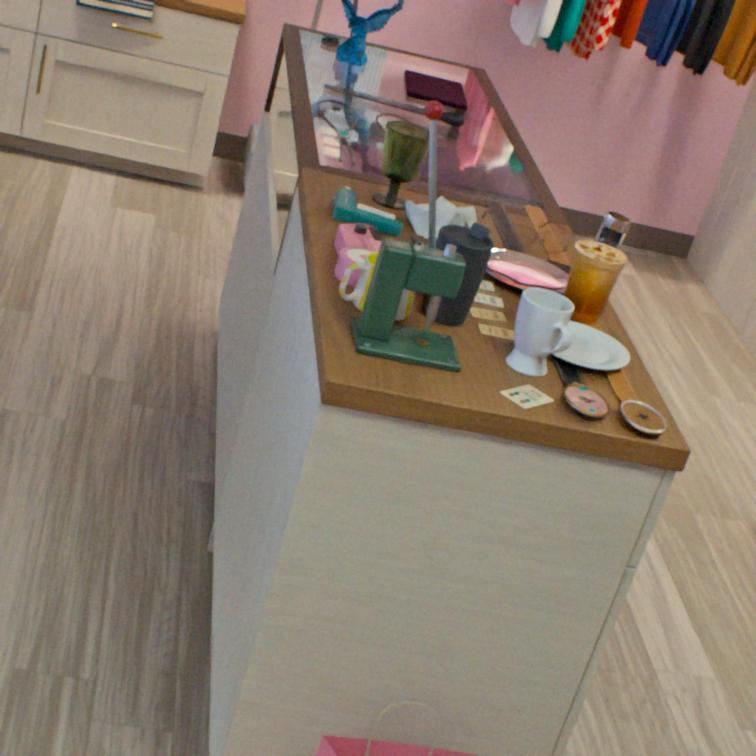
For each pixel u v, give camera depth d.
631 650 3.355
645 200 5.841
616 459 2.200
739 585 3.738
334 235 2.620
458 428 2.157
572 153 5.732
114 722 2.720
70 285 4.319
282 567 2.260
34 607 2.959
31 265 4.373
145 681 2.843
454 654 2.357
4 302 4.116
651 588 3.618
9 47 4.954
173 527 3.335
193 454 3.641
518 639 2.352
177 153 5.160
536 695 2.406
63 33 4.944
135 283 4.443
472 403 2.155
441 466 2.196
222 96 5.078
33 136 5.098
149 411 3.776
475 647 2.354
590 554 2.286
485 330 2.405
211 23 4.961
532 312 2.249
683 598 3.614
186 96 5.078
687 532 3.919
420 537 2.251
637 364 2.441
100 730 2.692
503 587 2.304
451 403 2.139
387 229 2.684
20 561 3.082
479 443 2.182
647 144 5.735
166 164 5.176
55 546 3.159
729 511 4.087
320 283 2.411
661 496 2.249
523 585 2.305
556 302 2.309
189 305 4.400
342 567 2.267
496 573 2.291
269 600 2.286
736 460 4.392
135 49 4.984
